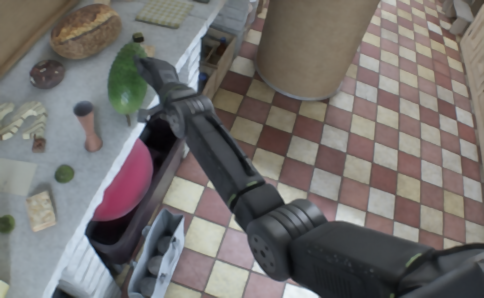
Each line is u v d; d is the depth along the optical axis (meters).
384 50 2.551
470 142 2.168
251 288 1.435
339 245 0.372
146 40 1.036
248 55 2.240
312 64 1.878
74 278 0.817
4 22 0.857
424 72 2.497
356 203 1.752
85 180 0.751
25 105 0.814
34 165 0.745
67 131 0.813
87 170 0.765
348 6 1.576
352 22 1.665
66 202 0.714
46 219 0.666
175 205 1.593
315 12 1.631
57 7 1.045
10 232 0.649
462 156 2.079
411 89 2.346
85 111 0.736
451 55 2.734
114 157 0.797
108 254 1.070
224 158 0.567
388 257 0.324
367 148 1.968
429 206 1.817
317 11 1.623
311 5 1.612
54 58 0.941
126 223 1.248
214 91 1.971
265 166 1.790
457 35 2.975
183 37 1.068
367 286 0.323
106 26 0.941
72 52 0.903
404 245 0.334
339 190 1.784
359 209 1.739
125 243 0.994
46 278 0.616
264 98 2.050
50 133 0.801
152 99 0.911
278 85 2.074
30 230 0.662
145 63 0.730
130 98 0.812
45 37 0.985
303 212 0.479
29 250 0.638
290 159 1.839
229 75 2.110
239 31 2.028
